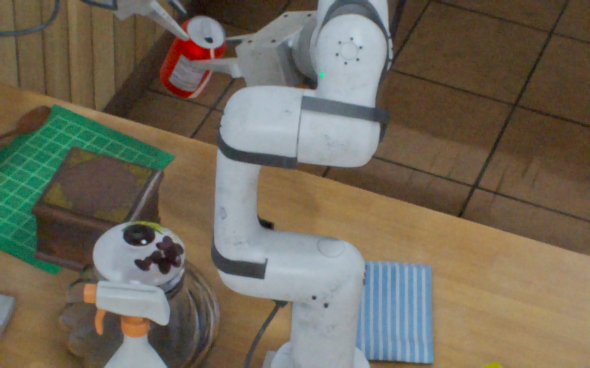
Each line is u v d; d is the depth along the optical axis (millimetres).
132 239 2160
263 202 2533
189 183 2555
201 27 2301
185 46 2286
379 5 2025
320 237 2042
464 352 2330
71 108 2671
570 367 2320
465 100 3944
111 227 2330
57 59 3412
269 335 2334
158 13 2212
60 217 2342
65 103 2679
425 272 2434
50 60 3382
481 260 2466
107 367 2085
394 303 2386
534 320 2382
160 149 2605
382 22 2022
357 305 2064
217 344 2317
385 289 2406
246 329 2340
